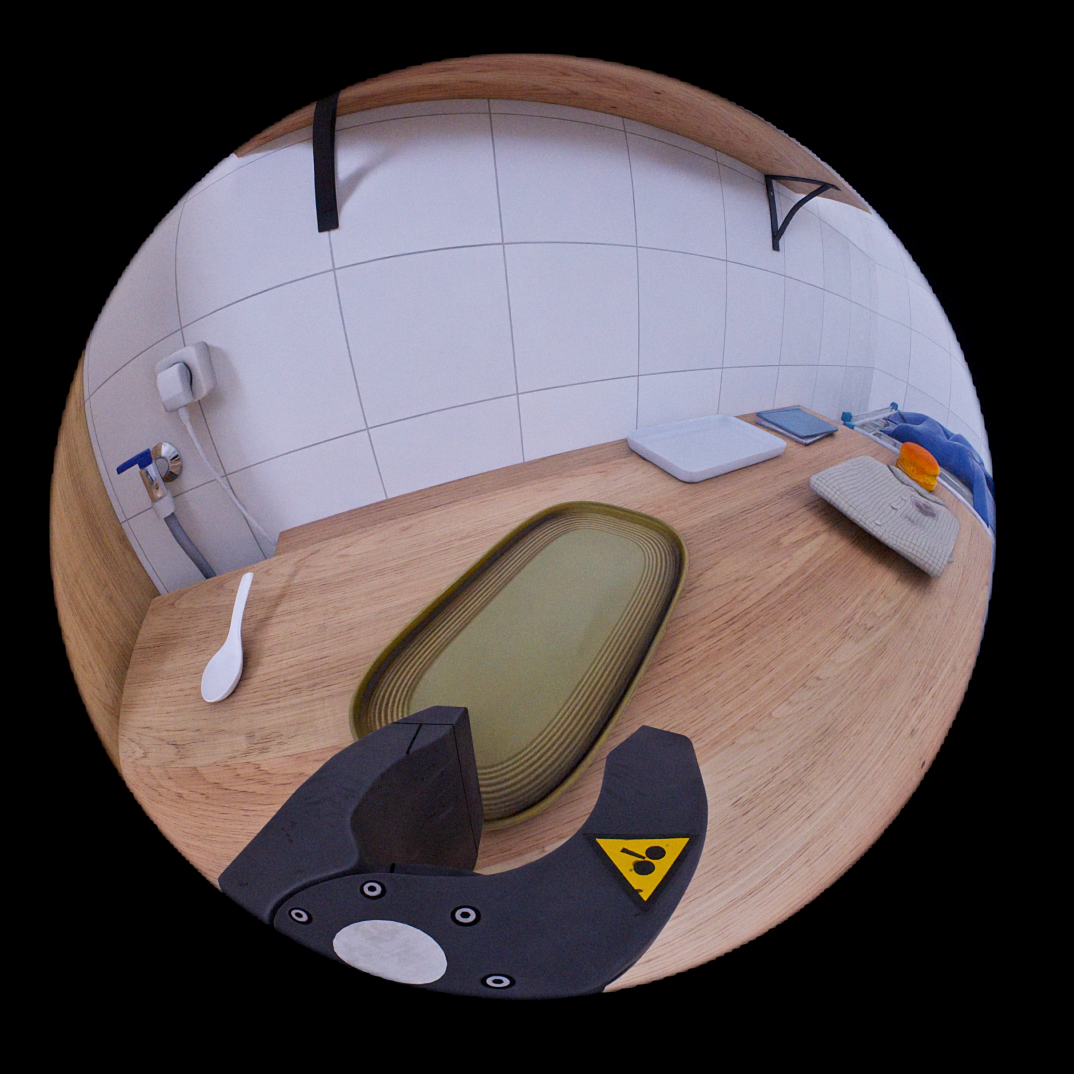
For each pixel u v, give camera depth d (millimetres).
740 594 303
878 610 252
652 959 86
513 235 377
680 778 72
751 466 493
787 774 168
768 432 596
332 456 440
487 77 180
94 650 204
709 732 208
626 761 82
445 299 395
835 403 813
